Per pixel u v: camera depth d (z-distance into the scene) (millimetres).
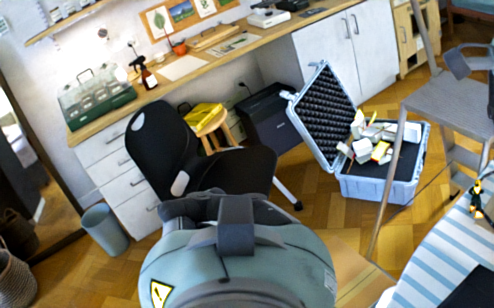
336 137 1819
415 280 419
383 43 2292
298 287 131
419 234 1466
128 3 1966
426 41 938
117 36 2016
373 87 2399
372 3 2115
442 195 1588
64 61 1912
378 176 1637
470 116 814
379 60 2332
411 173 1576
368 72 2321
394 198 1633
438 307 365
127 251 1971
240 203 156
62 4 1772
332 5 2013
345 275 1007
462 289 364
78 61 1956
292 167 2143
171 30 2143
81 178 2240
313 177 2014
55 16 1620
